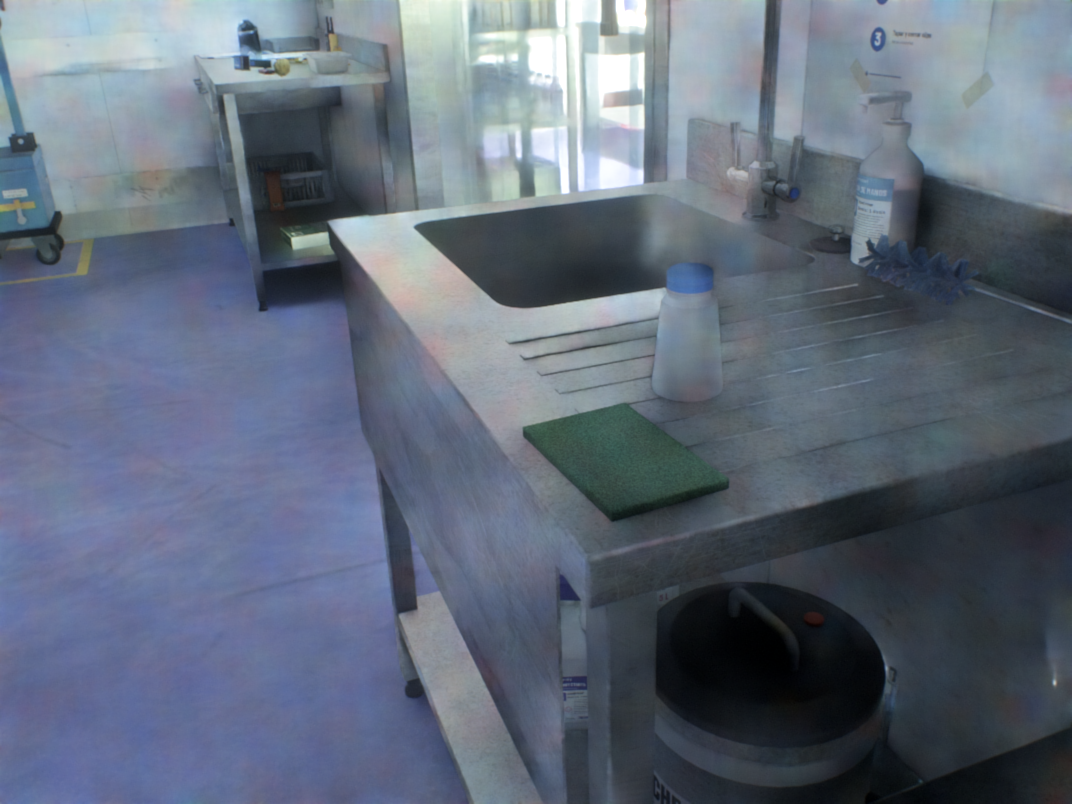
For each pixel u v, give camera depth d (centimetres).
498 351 93.1
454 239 146.5
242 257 467.9
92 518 243.1
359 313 133.0
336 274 435.1
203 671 187.5
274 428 288.0
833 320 97.1
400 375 111.6
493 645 90.8
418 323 101.4
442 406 93.1
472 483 87.0
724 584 113.3
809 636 102.3
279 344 354.2
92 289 427.7
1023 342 90.2
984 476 70.3
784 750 92.1
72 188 504.0
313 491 251.7
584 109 683.1
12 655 194.2
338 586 212.0
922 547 128.7
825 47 129.1
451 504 97.4
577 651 136.2
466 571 96.4
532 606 75.2
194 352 349.9
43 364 344.4
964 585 122.4
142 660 191.2
